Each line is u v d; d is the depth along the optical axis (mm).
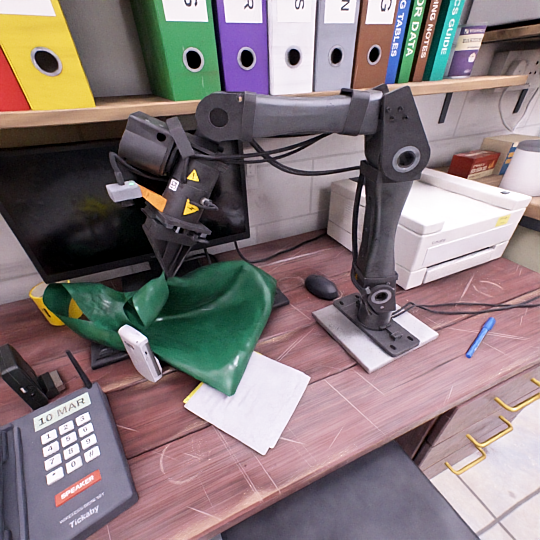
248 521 577
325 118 378
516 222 797
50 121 406
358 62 540
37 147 545
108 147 586
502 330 639
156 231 424
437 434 642
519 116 1199
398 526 565
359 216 843
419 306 684
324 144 922
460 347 605
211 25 426
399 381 545
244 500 402
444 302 721
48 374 560
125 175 625
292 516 581
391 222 475
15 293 798
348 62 529
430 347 608
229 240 814
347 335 626
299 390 532
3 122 389
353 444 456
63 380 573
